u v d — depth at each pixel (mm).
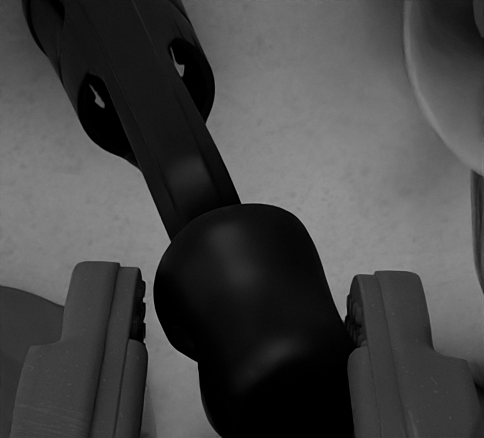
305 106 366
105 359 168
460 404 161
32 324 363
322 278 187
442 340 444
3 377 346
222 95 354
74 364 165
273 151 372
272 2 342
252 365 171
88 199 361
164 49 265
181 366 412
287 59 354
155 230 375
